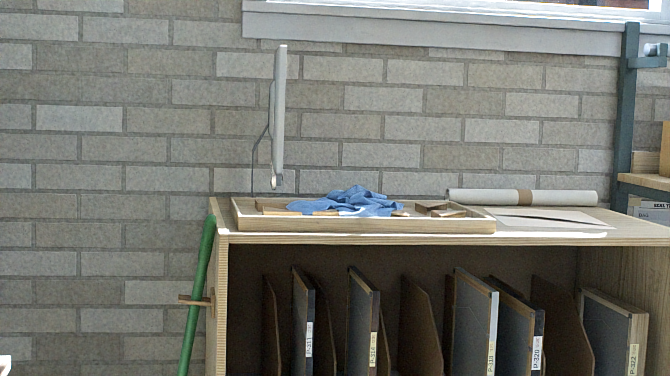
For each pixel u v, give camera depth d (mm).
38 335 2301
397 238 1802
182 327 2363
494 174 2464
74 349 2321
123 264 2318
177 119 2300
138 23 2257
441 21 2376
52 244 2281
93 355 2331
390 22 2352
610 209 2515
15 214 2257
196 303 1863
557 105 2473
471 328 2073
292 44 2329
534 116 2465
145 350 2353
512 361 2075
